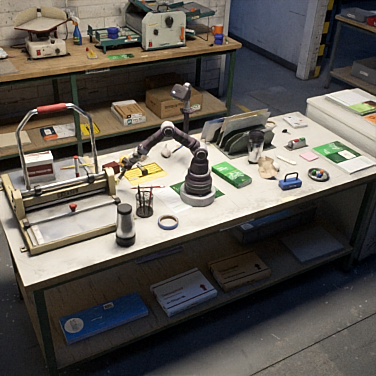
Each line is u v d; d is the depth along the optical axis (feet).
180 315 7.997
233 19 23.126
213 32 14.463
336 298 9.436
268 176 8.101
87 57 12.376
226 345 8.397
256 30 21.763
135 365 7.987
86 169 7.814
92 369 7.891
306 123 9.850
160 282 8.442
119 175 7.484
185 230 6.879
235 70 19.995
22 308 8.906
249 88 18.396
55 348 7.355
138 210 7.217
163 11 12.629
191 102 14.463
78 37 13.027
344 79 17.776
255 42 22.042
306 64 18.991
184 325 8.727
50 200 6.881
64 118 13.984
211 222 7.060
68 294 8.286
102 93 15.258
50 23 12.119
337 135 9.750
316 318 8.990
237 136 8.642
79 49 12.882
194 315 8.138
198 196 7.324
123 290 8.416
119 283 8.553
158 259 9.117
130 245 6.543
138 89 15.828
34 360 7.989
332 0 17.934
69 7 13.331
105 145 14.205
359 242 9.935
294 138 9.408
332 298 9.432
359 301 9.394
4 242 10.422
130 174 8.065
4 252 10.157
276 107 17.008
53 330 7.636
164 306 8.000
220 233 9.845
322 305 9.268
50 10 12.430
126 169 7.352
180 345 8.358
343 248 9.537
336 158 8.714
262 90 18.281
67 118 13.992
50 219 6.679
